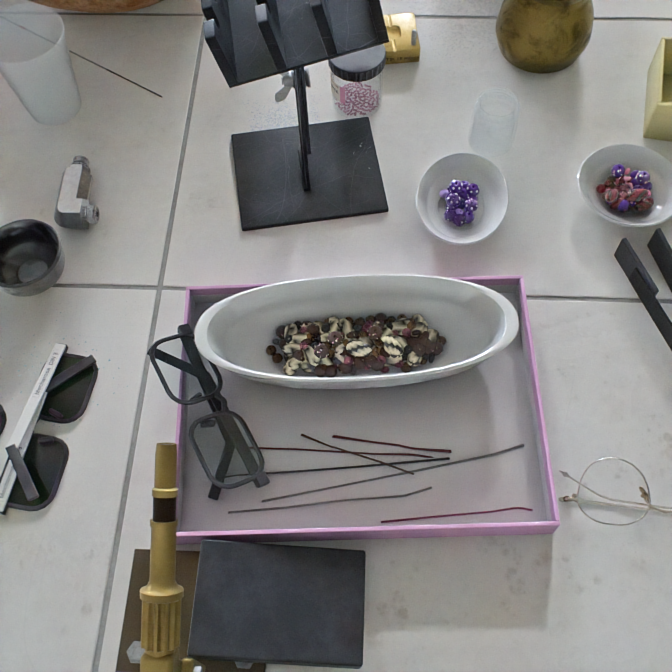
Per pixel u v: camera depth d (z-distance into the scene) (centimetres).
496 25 79.3
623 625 56.4
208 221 73.0
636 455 61.9
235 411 64.2
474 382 64.7
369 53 73.1
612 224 71.6
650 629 56.2
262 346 65.9
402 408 63.9
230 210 73.5
